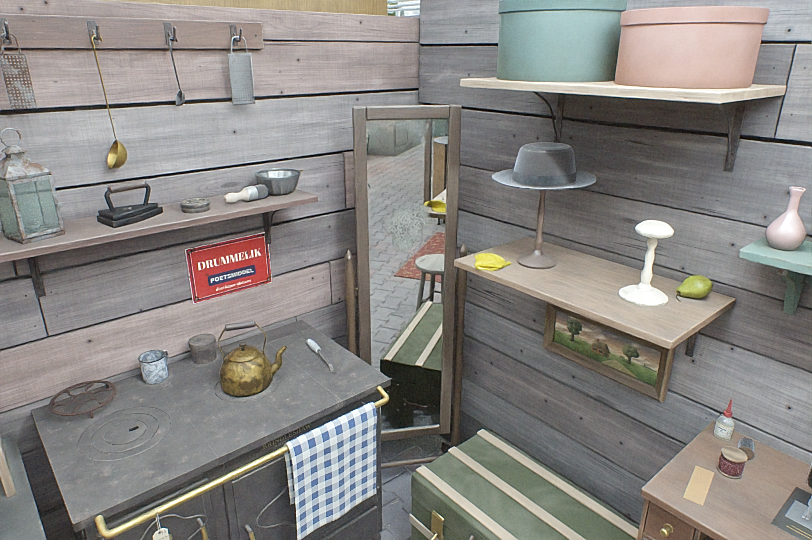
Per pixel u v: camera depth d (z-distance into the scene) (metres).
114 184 1.544
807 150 1.330
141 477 1.387
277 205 1.776
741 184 1.457
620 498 2.000
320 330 2.316
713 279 1.572
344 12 2.129
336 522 1.848
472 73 2.062
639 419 1.861
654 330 1.356
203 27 1.674
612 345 1.862
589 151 1.770
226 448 1.489
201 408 1.655
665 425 1.792
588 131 1.757
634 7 1.562
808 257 1.260
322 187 2.130
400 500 2.386
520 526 1.748
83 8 1.482
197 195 1.823
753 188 1.438
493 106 2.023
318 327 2.305
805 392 1.459
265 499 1.618
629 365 1.832
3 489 1.443
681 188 1.578
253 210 1.726
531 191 1.984
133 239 1.729
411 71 2.253
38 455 1.722
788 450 1.524
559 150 1.595
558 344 2.033
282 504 1.667
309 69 1.958
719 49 1.178
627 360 1.833
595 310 1.460
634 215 1.708
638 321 1.401
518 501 1.835
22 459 1.694
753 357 1.538
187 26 1.644
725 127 1.455
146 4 1.576
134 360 1.837
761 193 1.427
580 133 1.780
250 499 1.581
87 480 1.377
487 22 1.958
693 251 1.596
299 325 2.156
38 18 1.411
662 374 1.731
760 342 1.513
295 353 1.957
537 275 1.686
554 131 1.828
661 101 1.565
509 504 1.832
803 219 1.370
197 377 1.812
